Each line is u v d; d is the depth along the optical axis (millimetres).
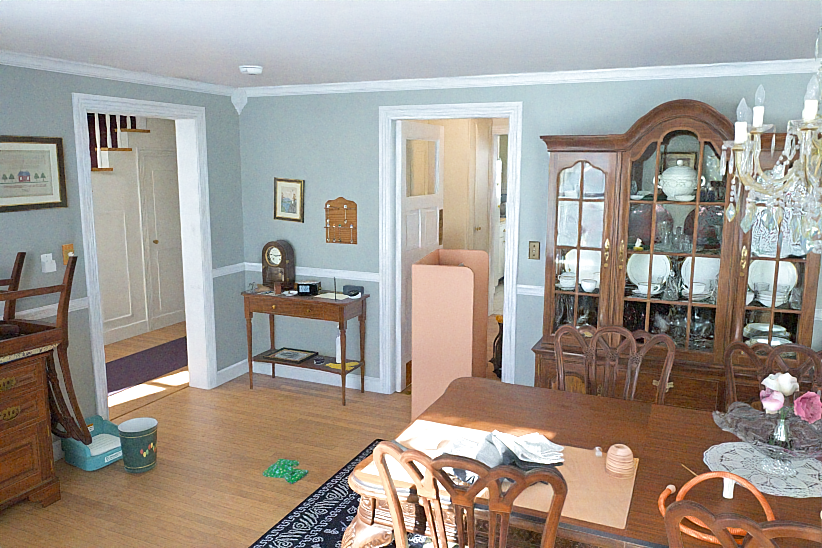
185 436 4169
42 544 2993
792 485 1983
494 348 5441
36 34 2907
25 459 3204
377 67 3892
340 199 4860
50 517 3219
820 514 1820
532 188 4276
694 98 3813
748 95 3699
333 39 2998
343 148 4799
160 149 6665
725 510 1839
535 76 4135
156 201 6672
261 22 2635
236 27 2736
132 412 4561
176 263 6992
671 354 2827
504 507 1664
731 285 3461
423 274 4199
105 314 6204
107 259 6180
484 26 2695
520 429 2389
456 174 6552
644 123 3496
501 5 2331
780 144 3289
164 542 3013
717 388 3545
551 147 3753
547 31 2794
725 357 2743
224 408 4642
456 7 2364
